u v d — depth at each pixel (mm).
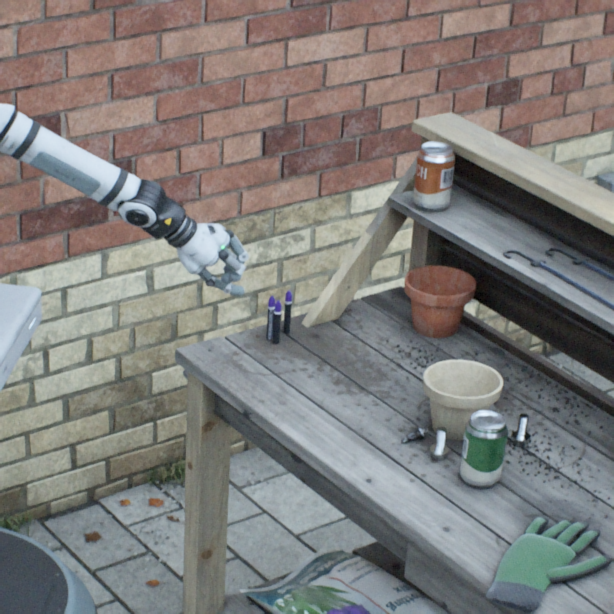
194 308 4106
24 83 3536
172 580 3915
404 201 3127
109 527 4089
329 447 2828
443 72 4221
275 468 4353
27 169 3640
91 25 3567
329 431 2872
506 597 2461
